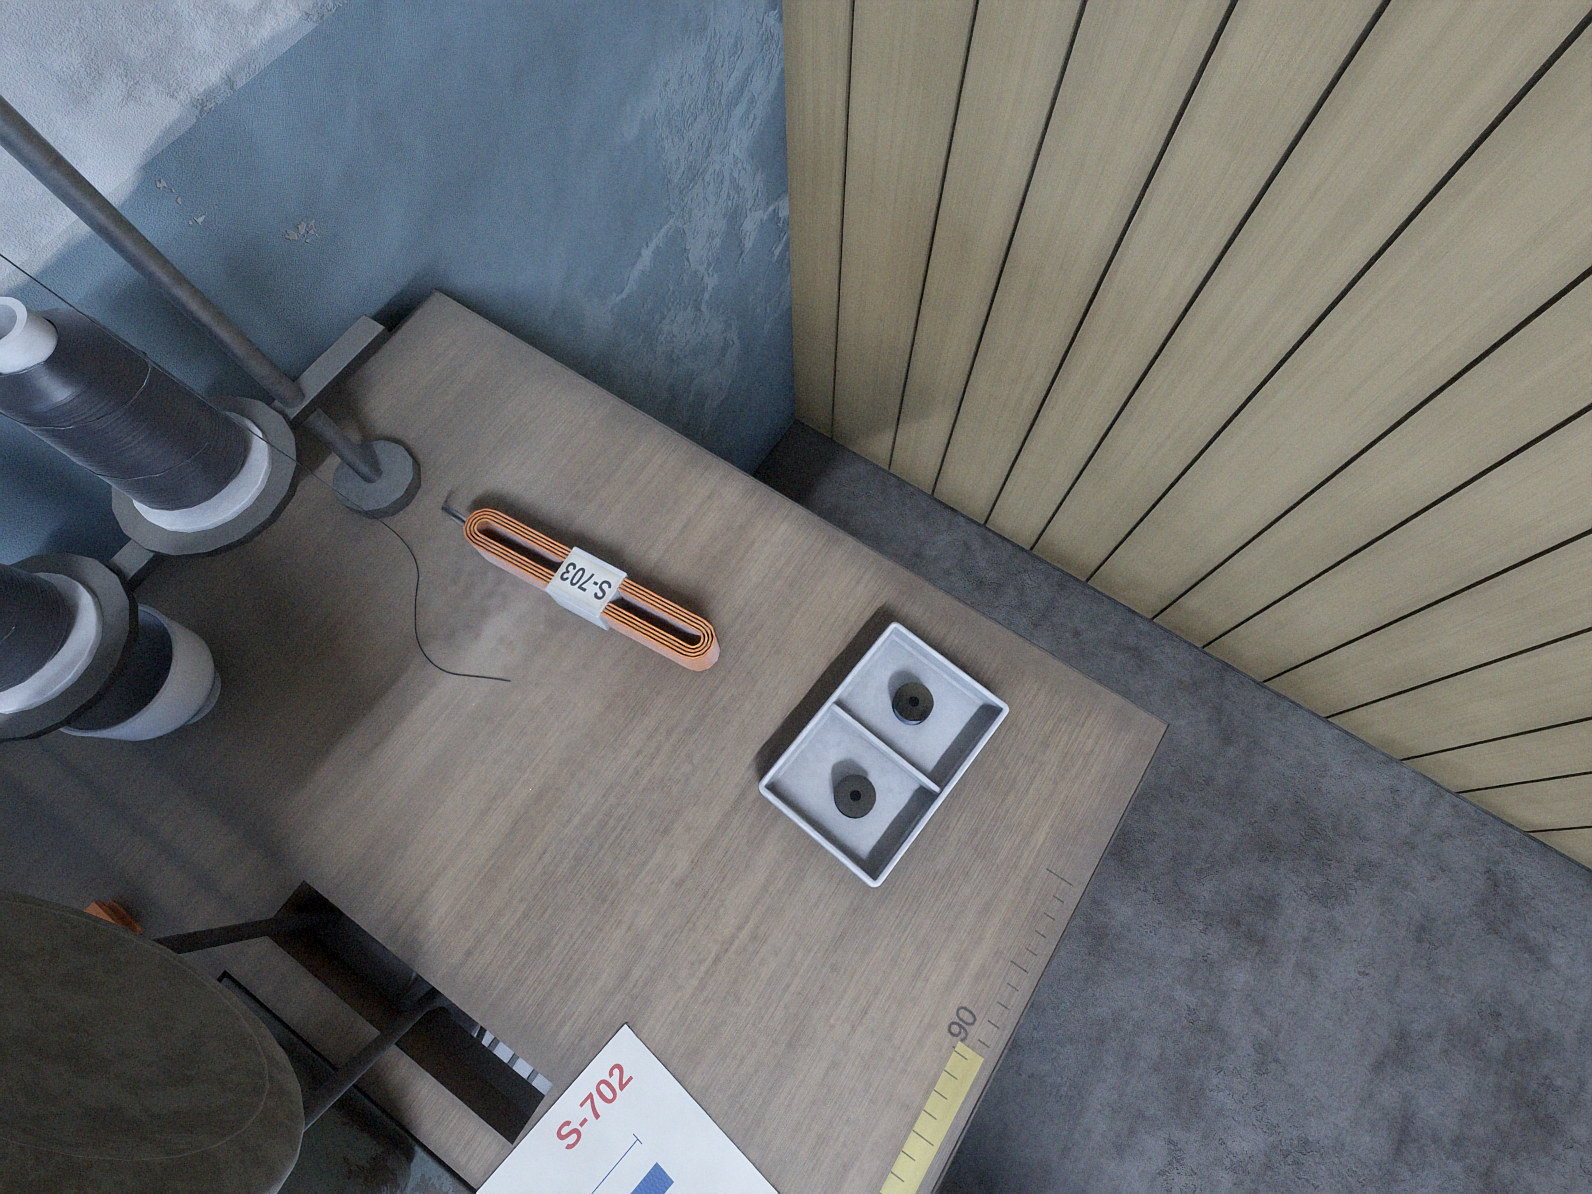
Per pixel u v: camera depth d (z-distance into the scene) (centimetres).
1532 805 109.2
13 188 34.9
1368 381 71.8
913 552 131.1
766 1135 38.2
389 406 52.5
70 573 37.8
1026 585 129.0
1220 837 115.3
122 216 30.9
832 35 74.4
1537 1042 106.1
